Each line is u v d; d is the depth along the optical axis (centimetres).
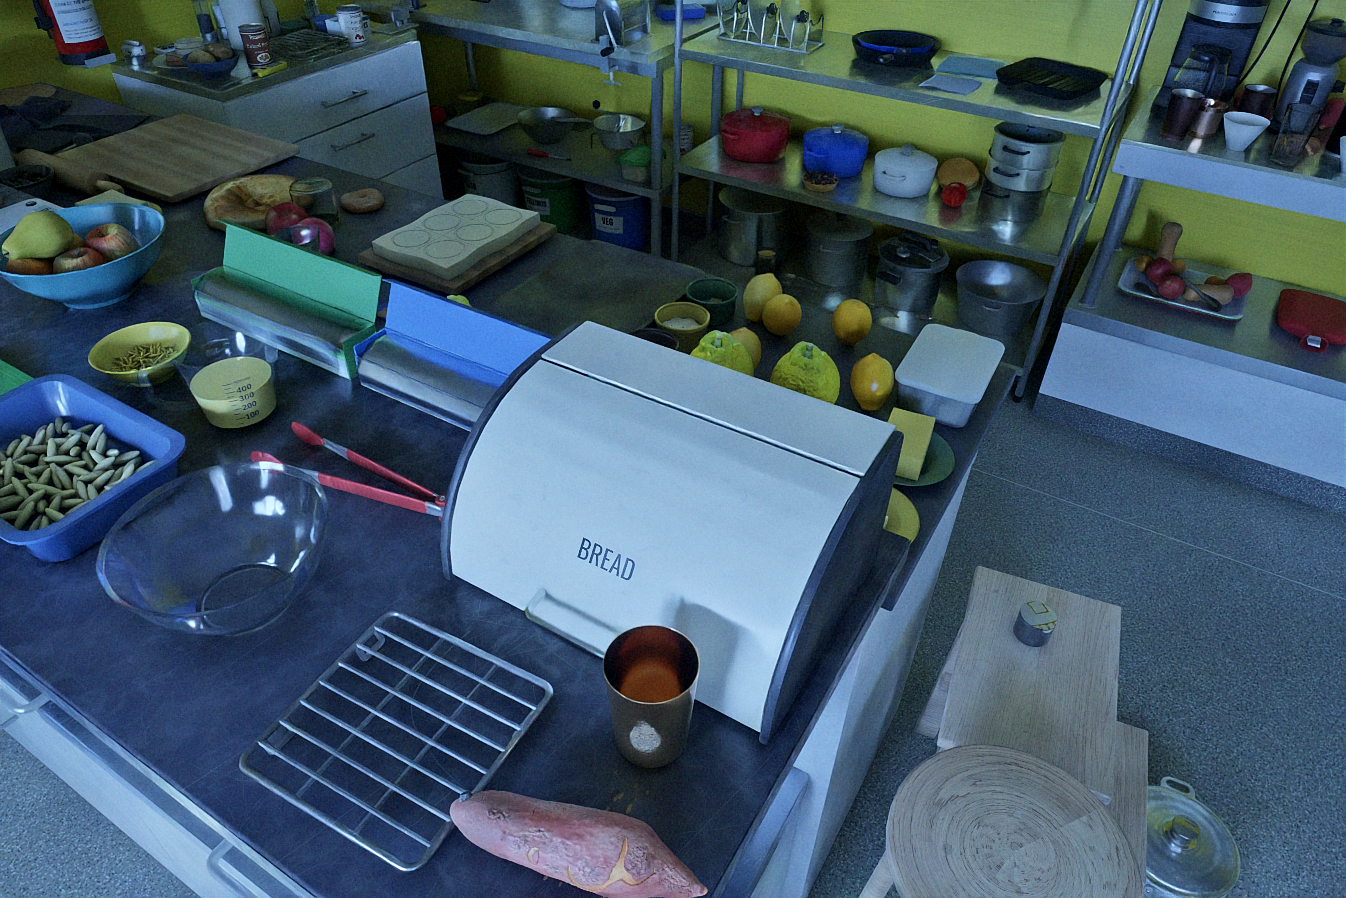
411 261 159.8
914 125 306.7
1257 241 270.6
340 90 278.8
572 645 86.5
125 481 95.4
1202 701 200.2
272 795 73.8
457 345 114.5
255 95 254.4
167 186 187.7
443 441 110.7
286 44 270.1
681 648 74.1
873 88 258.3
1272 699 200.8
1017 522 245.3
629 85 357.6
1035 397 291.6
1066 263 305.1
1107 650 149.0
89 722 79.5
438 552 95.9
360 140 286.9
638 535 80.0
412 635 87.1
